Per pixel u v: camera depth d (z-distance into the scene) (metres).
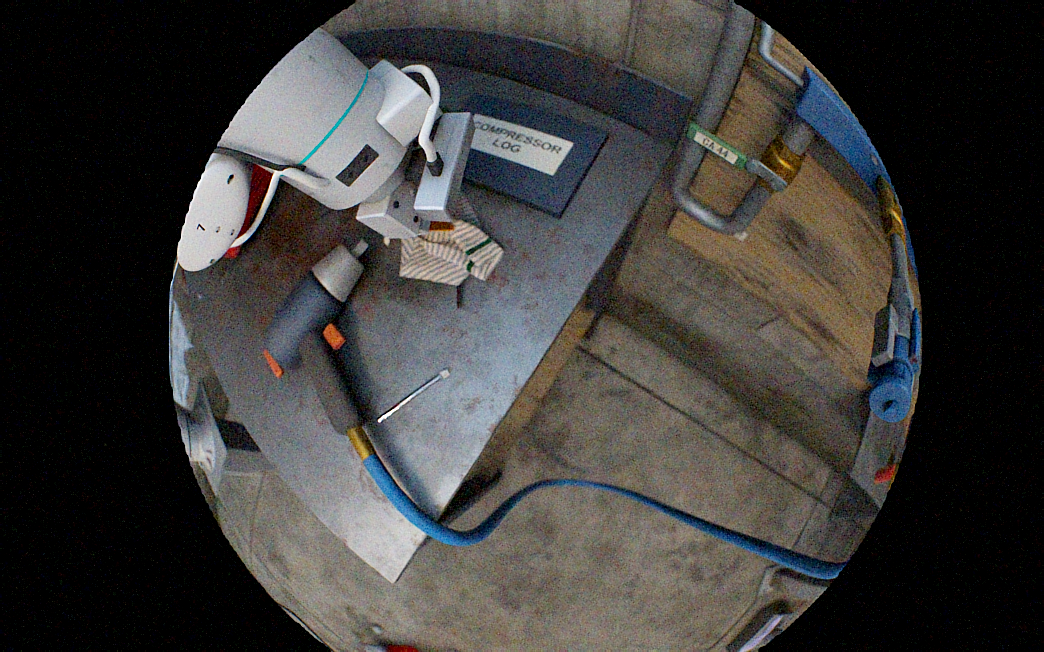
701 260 0.750
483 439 0.379
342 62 0.146
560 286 0.417
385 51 0.534
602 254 0.427
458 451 0.376
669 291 0.959
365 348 0.403
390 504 0.360
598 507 1.190
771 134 0.355
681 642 1.008
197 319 0.419
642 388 1.307
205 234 0.145
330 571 1.096
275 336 0.341
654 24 0.321
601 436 1.250
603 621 1.068
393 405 0.387
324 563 1.104
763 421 1.244
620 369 1.303
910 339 0.111
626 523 1.173
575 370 1.305
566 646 1.036
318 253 0.435
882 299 0.391
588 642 1.040
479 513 1.188
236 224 0.172
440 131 0.265
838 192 0.336
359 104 0.179
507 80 0.507
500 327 0.407
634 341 1.326
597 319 1.104
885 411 0.126
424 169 0.261
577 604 1.093
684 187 0.451
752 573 1.082
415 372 0.396
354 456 0.373
